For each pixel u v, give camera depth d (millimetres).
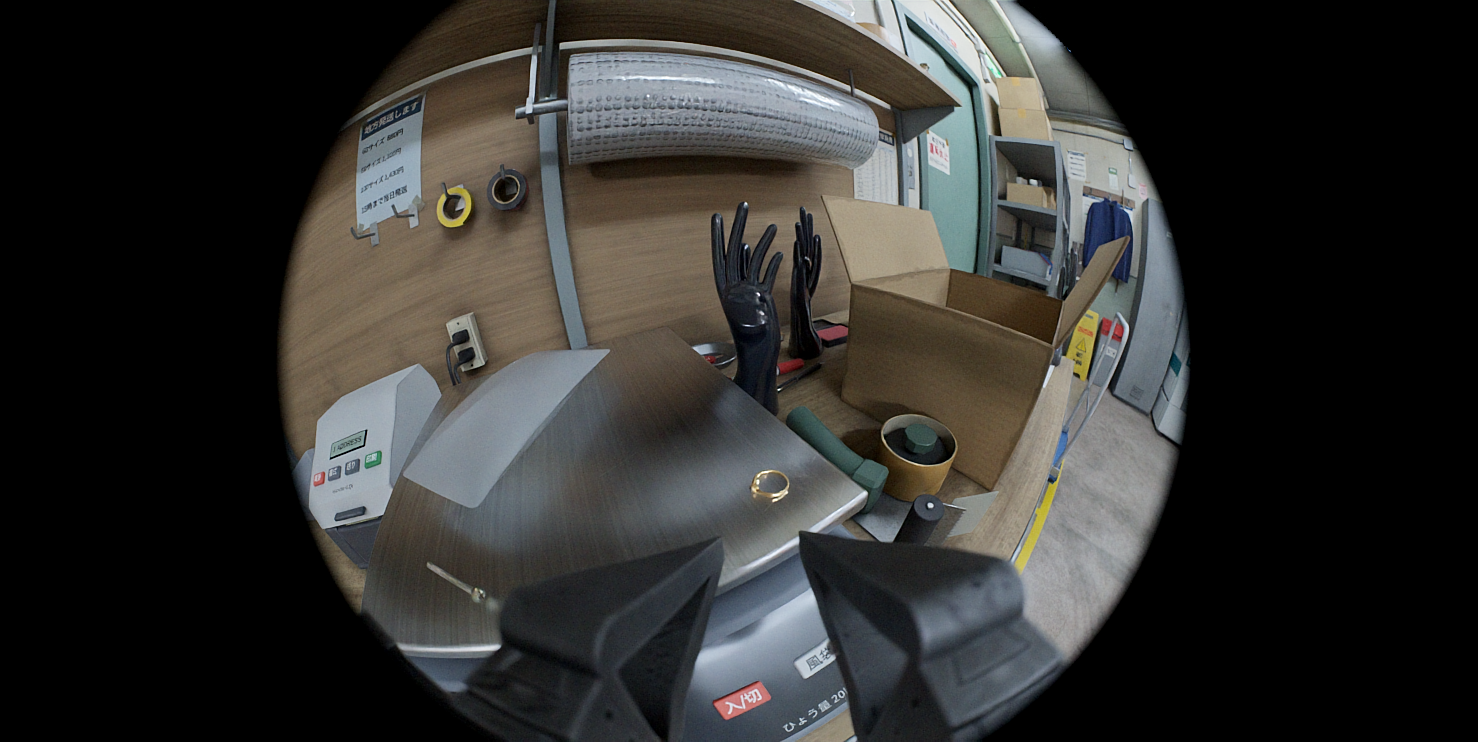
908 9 487
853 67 421
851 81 445
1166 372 671
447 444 184
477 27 126
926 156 762
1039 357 172
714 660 98
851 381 390
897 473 242
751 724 75
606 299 490
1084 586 377
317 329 182
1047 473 220
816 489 152
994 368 214
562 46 276
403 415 191
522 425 214
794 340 531
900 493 245
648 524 137
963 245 1204
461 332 348
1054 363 422
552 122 320
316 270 154
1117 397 1193
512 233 373
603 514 141
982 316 447
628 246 476
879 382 347
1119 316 548
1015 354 193
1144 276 769
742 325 342
